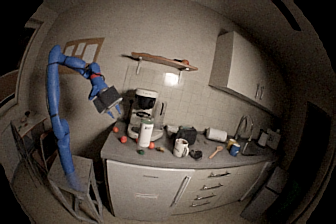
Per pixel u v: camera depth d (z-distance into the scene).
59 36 0.615
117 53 0.967
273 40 0.808
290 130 1.326
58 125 0.390
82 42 0.804
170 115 1.238
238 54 0.849
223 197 1.044
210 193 0.944
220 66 1.022
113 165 0.627
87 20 0.702
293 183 0.548
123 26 0.876
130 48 0.979
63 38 0.670
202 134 1.348
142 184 0.704
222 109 1.336
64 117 1.003
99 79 0.521
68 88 0.933
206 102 1.272
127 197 0.724
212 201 1.015
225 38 0.920
